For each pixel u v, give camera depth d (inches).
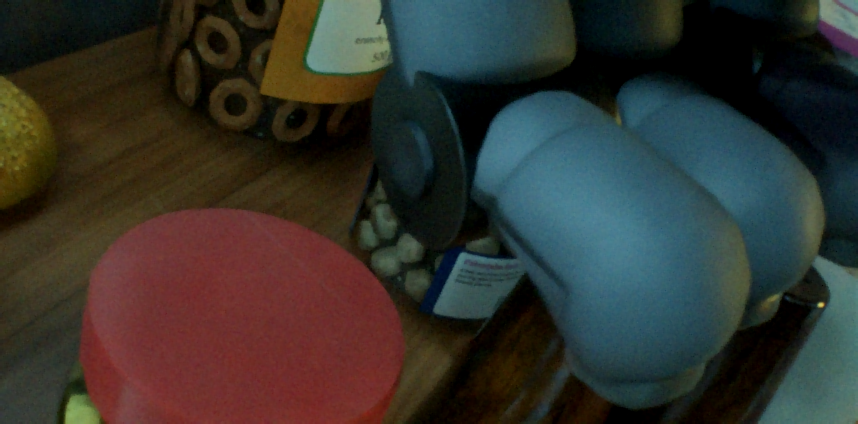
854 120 2.04
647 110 2.08
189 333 5.52
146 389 5.00
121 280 5.68
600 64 2.15
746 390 8.78
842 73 2.19
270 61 12.44
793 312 8.32
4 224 10.27
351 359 5.88
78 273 10.09
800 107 2.16
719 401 8.89
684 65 2.30
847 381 9.94
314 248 6.79
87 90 13.60
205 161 13.12
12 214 10.48
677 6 2.26
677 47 2.28
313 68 12.68
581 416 8.04
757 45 2.28
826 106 2.11
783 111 2.20
